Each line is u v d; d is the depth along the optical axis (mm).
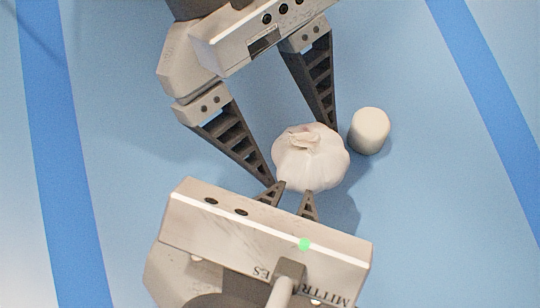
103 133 571
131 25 620
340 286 306
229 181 561
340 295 308
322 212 556
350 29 635
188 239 312
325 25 471
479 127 601
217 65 378
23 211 536
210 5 413
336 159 468
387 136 590
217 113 587
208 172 563
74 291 512
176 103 449
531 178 583
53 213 538
